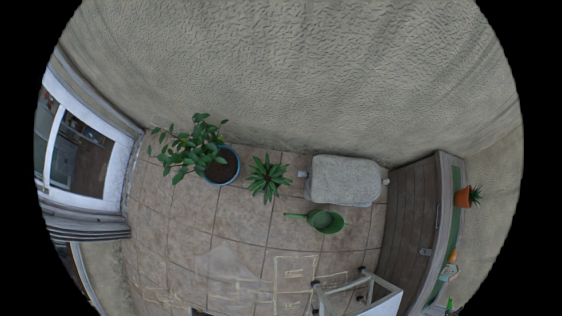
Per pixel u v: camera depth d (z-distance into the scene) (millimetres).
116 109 765
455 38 99
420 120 446
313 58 349
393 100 409
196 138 575
